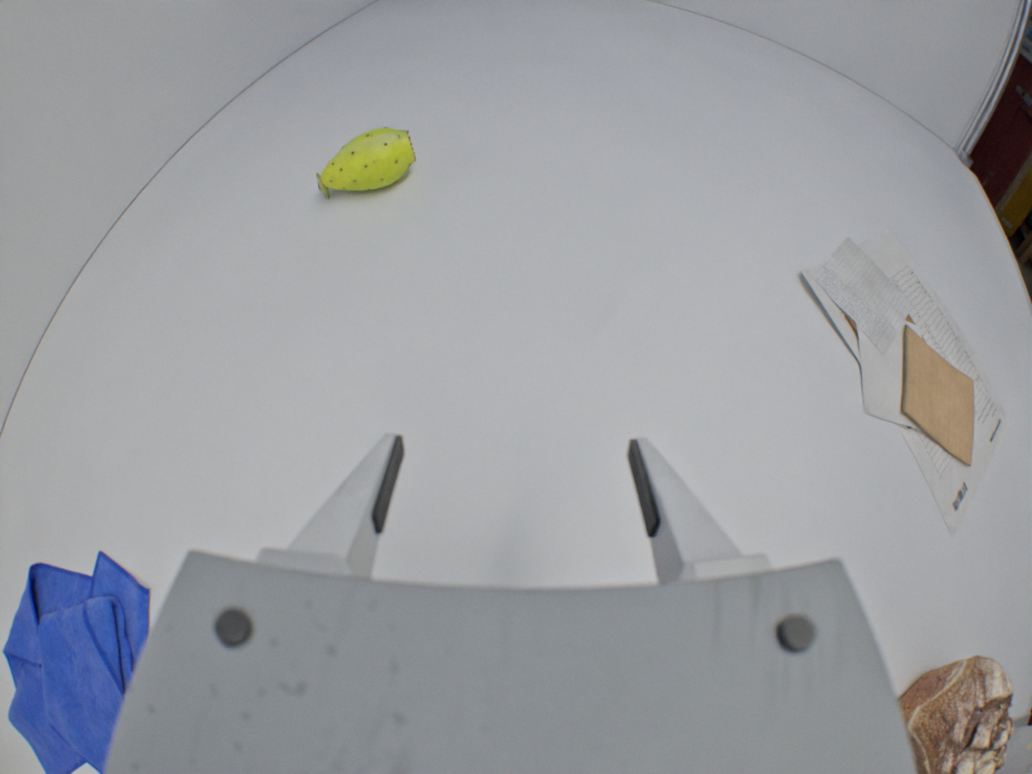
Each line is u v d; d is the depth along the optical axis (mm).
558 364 311
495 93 456
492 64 491
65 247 336
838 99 526
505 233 360
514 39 531
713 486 276
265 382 307
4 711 134
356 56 526
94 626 198
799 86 524
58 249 326
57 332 338
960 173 494
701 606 57
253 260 357
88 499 264
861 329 320
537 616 57
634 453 127
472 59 500
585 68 488
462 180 388
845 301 334
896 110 561
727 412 296
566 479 279
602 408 298
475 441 290
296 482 278
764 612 55
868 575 243
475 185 385
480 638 54
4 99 136
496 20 570
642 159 404
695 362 312
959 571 231
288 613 54
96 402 302
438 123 430
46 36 140
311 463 283
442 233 361
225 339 324
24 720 135
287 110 467
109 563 242
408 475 281
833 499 268
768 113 467
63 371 316
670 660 50
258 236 369
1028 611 191
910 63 457
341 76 498
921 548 245
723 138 429
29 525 247
